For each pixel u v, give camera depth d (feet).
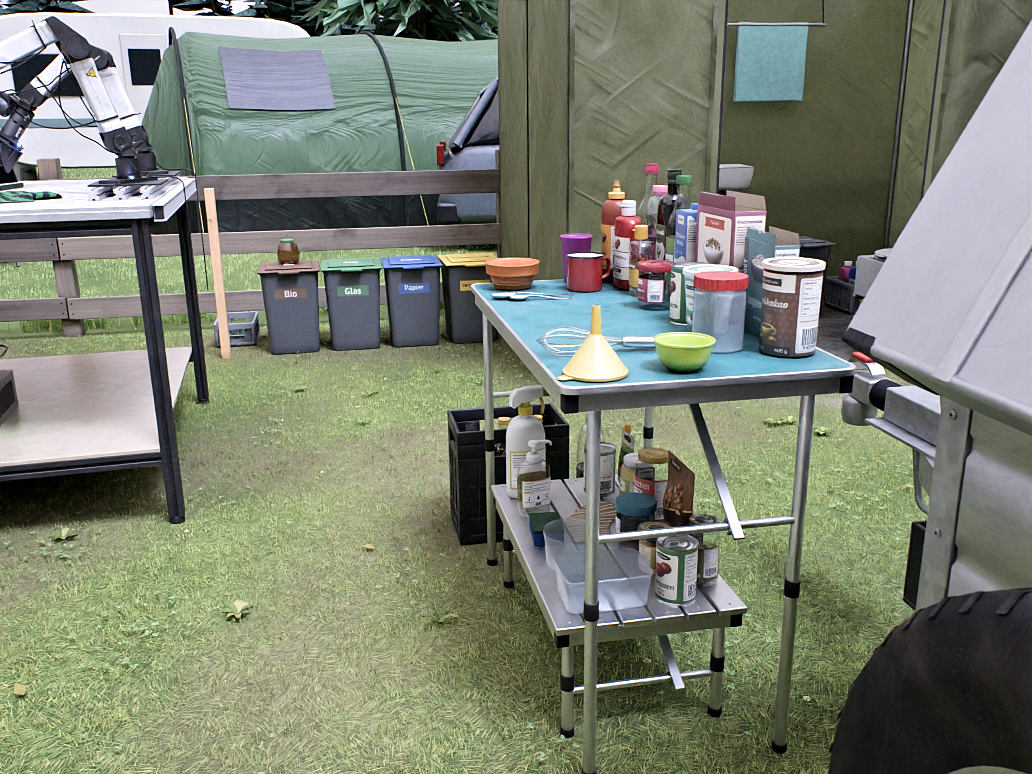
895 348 2.547
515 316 5.936
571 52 11.142
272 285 14.223
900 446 10.233
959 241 2.487
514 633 6.644
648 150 11.758
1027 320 2.164
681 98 11.609
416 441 10.608
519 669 6.212
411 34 59.337
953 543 2.835
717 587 5.605
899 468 9.624
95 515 8.732
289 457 10.159
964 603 2.029
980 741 1.958
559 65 11.761
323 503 8.868
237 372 13.605
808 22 16.429
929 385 2.626
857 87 16.941
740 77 16.161
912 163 16.971
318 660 6.346
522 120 14.149
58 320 16.901
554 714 5.741
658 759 5.331
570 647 5.352
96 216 7.606
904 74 16.978
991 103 2.620
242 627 6.772
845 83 16.877
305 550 7.965
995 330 2.242
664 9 11.247
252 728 5.649
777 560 7.679
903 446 10.253
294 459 10.097
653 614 5.318
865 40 16.739
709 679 6.073
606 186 11.736
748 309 5.419
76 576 7.567
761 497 8.940
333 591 7.268
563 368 4.613
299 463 9.978
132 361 11.280
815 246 16.159
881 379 6.711
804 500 4.918
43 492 9.291
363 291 14.533
